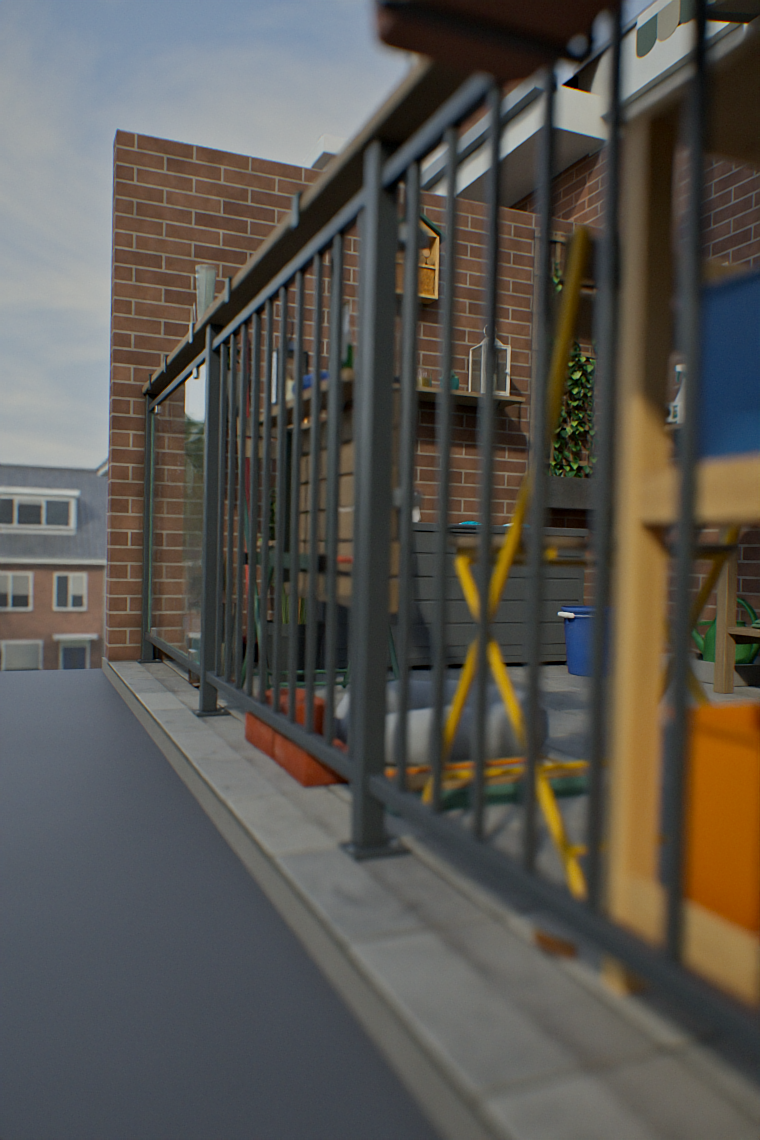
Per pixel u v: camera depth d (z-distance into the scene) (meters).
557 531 3.497
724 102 0.821
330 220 1.553
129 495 3.346
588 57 0.742
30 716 2.549
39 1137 0.735
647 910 0.840
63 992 0.975
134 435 3.346
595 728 0.783
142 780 1.875
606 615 0.783
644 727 0.874
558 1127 0.669
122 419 3.327
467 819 1.450
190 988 0.991
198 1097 0.794
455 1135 0.733
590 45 0.749
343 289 1.425
